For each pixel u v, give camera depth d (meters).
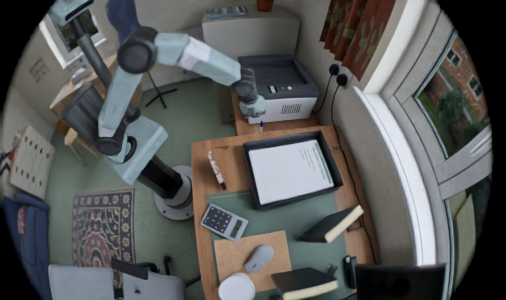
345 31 0.386
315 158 0.649
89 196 1.314
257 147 0.683
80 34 0.240
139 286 0.639
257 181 0.612
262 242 0.523
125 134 0.609
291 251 0.509
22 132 0.829
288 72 0.862
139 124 0.656
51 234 1.026
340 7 0.357
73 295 0.267
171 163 1.488
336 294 0.418
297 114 0.883
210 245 0.523
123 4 0.672
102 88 1.250
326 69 0.749
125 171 0.557
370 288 0.287
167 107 1.806
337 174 0.585
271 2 0.777
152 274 0.694
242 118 0.941
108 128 0.415
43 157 1.282
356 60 0.427
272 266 0.485
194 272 1.078
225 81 0.427
